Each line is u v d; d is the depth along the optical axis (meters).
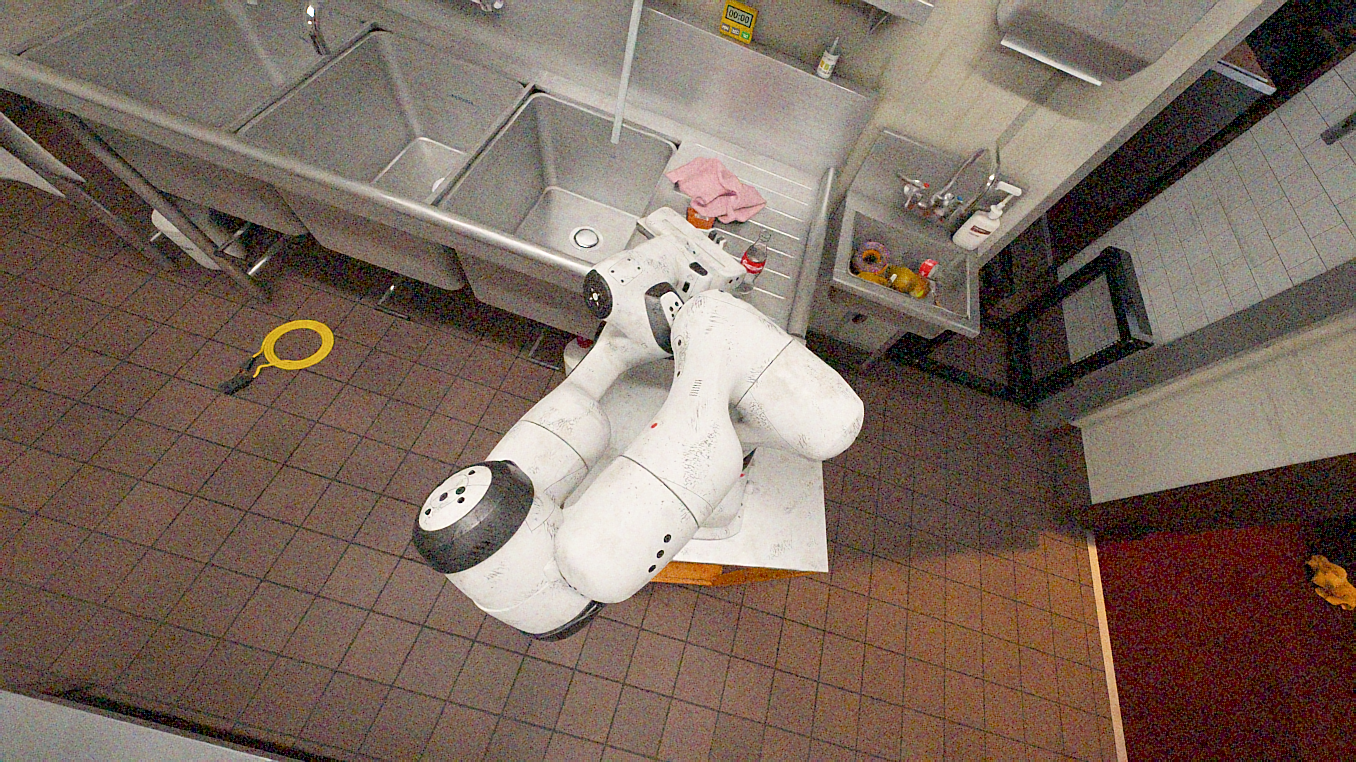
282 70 1.361
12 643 1.154
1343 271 1.322
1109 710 1.707
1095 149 1.108
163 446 1.406
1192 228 1.904
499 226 1.258
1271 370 1.487
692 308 0.507
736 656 1.507
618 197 1.447
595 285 0.640
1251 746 1.770
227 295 1.647
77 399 1.409
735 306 0.510
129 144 1.039
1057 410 2.120
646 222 0.794
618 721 1.361
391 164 1.368
